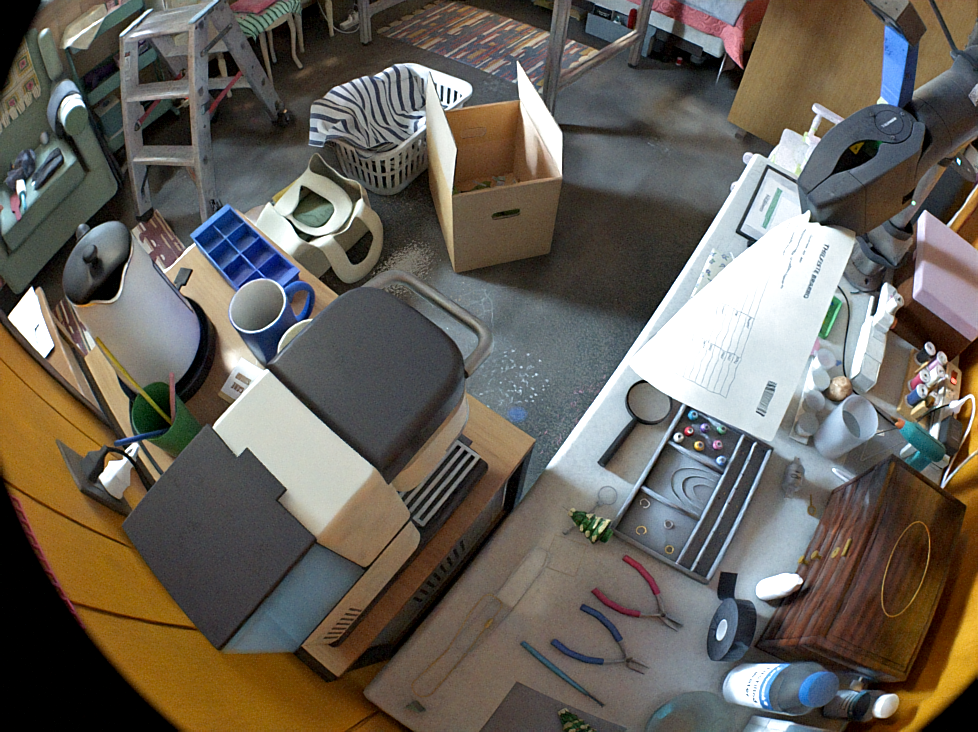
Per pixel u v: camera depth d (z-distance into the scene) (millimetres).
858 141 361
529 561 578
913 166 354
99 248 430
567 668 498
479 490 569
